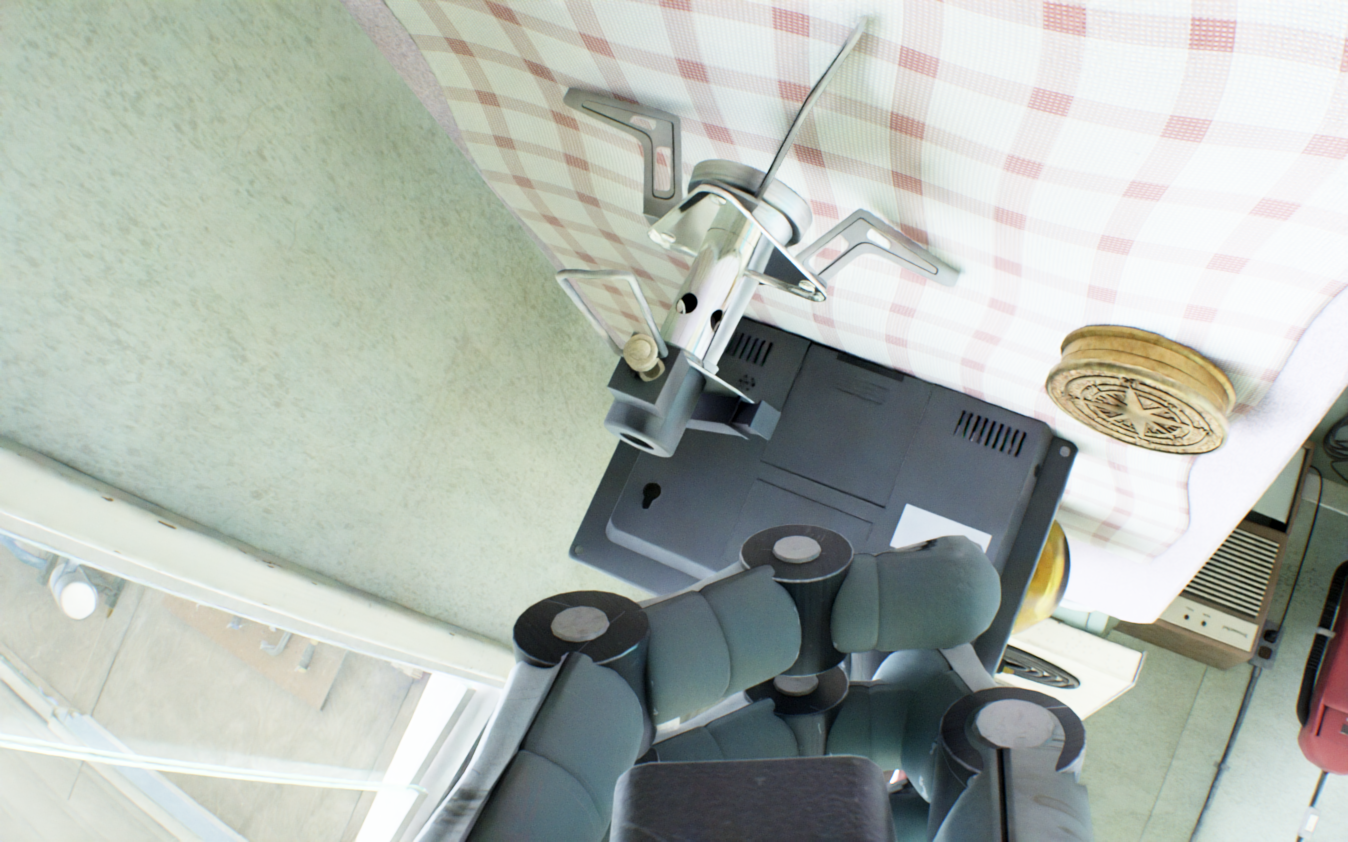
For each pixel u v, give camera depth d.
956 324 0.414
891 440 0.481
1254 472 0.407
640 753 0.117
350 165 0.491
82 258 0.370
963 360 0.445
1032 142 0.276
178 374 0.436
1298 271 0.267
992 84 0.261
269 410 0.497
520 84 0.384
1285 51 0.195
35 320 0.358
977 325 0.406
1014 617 0.455
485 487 0.705
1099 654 0.981
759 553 0.129
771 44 0.291
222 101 0.407
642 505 0.500
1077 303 0.351
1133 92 0.235
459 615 0.728
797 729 0.132
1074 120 0.258
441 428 0.636
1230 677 2.371
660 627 0.117
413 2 0.355
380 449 0.588
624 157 0.407
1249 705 2.335
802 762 0.055
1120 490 0.503
